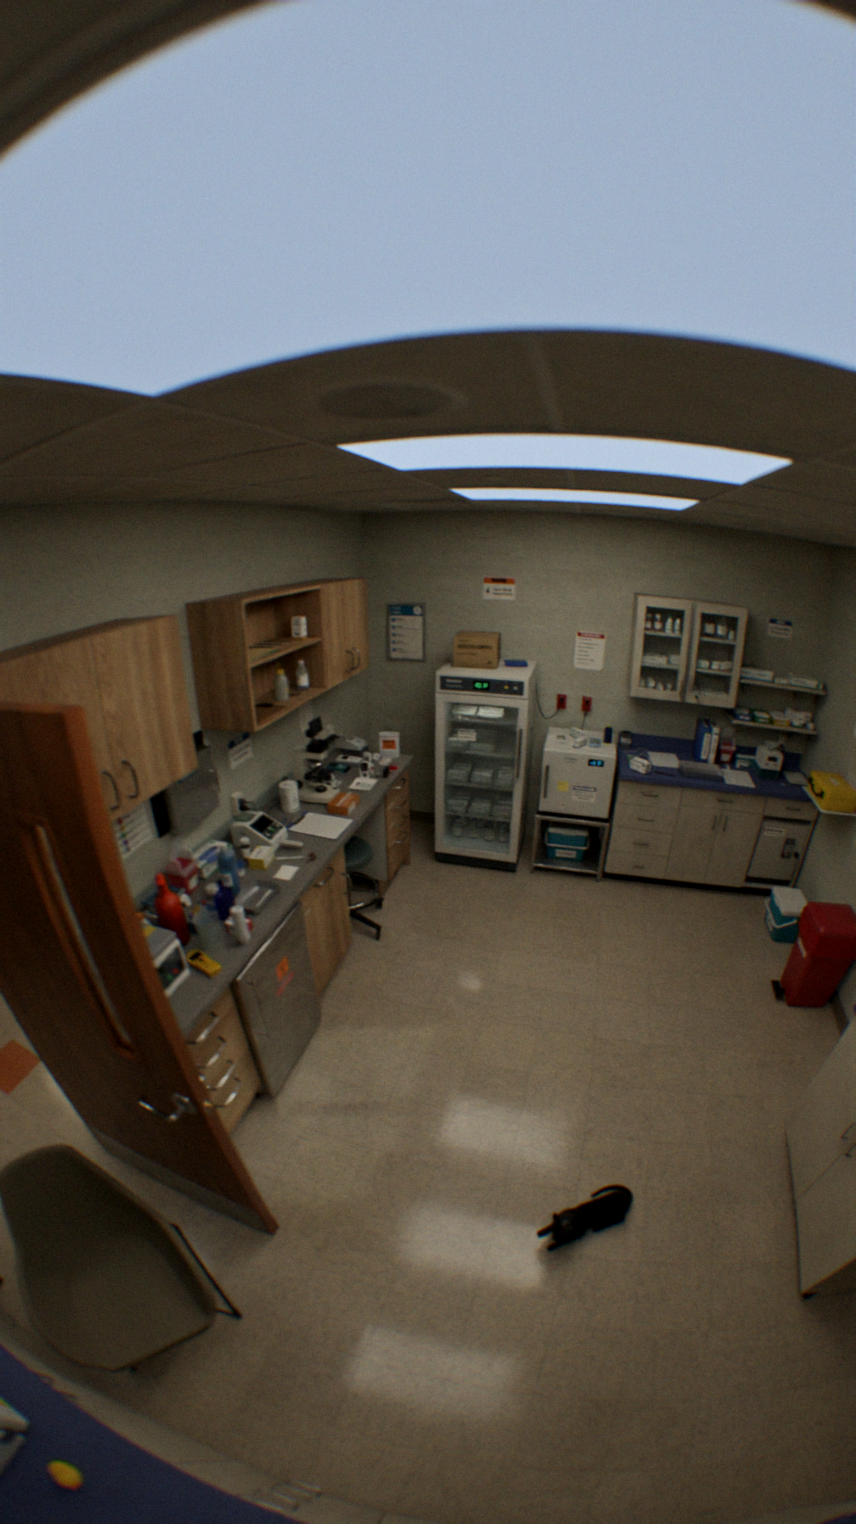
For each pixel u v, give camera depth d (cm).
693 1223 156.8
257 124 14.7
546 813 388.3
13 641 145.5
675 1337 112.2
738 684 357.6
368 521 393.9
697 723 373.7
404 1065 249.9
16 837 99.3
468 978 306.9
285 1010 231.6
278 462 147.8
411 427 110.8
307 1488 64.9
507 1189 185.2
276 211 25.4
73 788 85.2
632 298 38.9
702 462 119.5
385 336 54.7
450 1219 173.7
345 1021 277.0
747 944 314.2
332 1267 153.2
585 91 11.4
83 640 142.1
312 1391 103.8
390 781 342.9
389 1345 123.4
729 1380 87.9
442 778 389.4
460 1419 94.4
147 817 221.6
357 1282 147.7
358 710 437.7
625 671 382.0
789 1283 117.8
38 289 27.3
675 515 286.4
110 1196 124.3
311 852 265.8
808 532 247.9
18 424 63.5
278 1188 185.0
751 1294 119.5
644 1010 274.0
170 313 40.3
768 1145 182.4
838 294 25.3
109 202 18.9
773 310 33.2
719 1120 201.6
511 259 34.3
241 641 225.7
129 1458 37.0
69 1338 79.2
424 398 85.7
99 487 142.0
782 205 16.7
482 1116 220.8
